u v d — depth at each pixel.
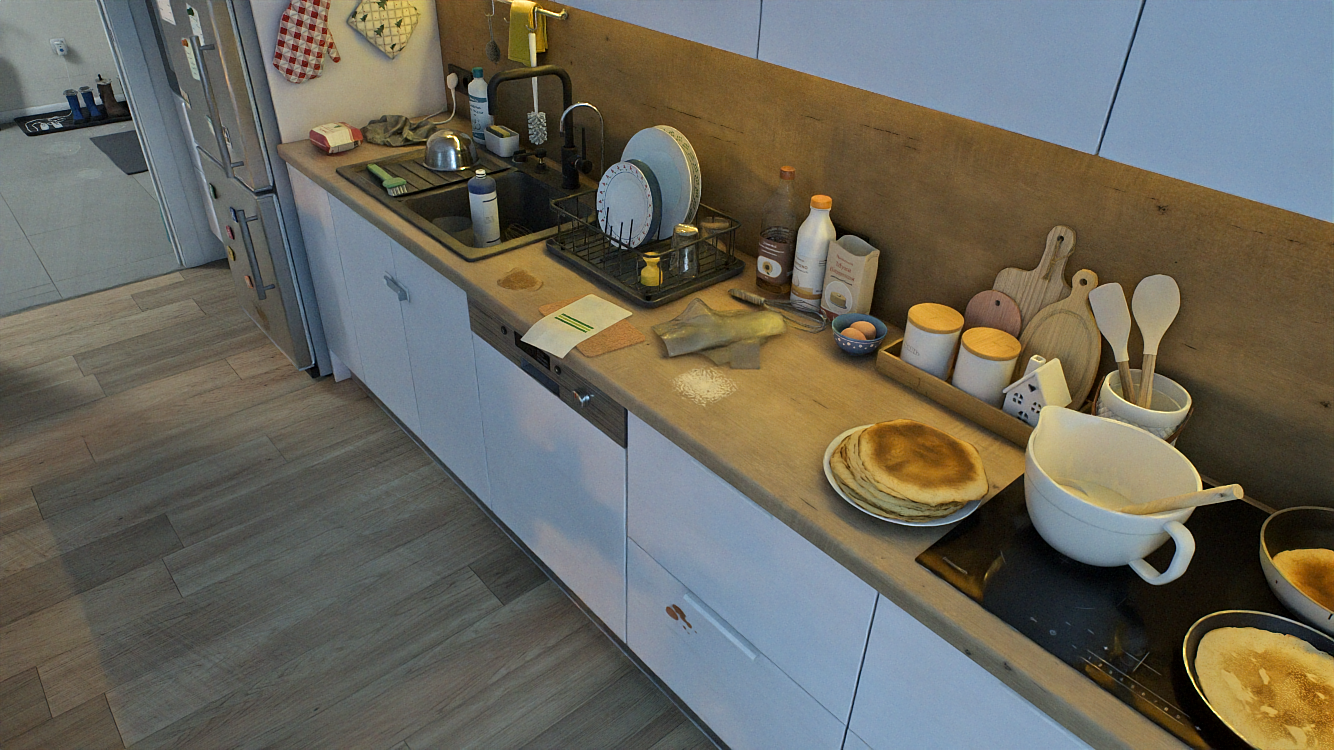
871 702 1.400
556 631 2.258
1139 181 1.353
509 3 2.427
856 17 1.296
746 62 1.885
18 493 2.646
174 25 2.749
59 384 3.132
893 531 1.314
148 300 3.657
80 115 5.506
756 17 1.441
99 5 3.323
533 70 2.187
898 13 1.241
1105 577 1.240
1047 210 1.483
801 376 1.664
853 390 1.628
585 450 1.856
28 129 5.409
